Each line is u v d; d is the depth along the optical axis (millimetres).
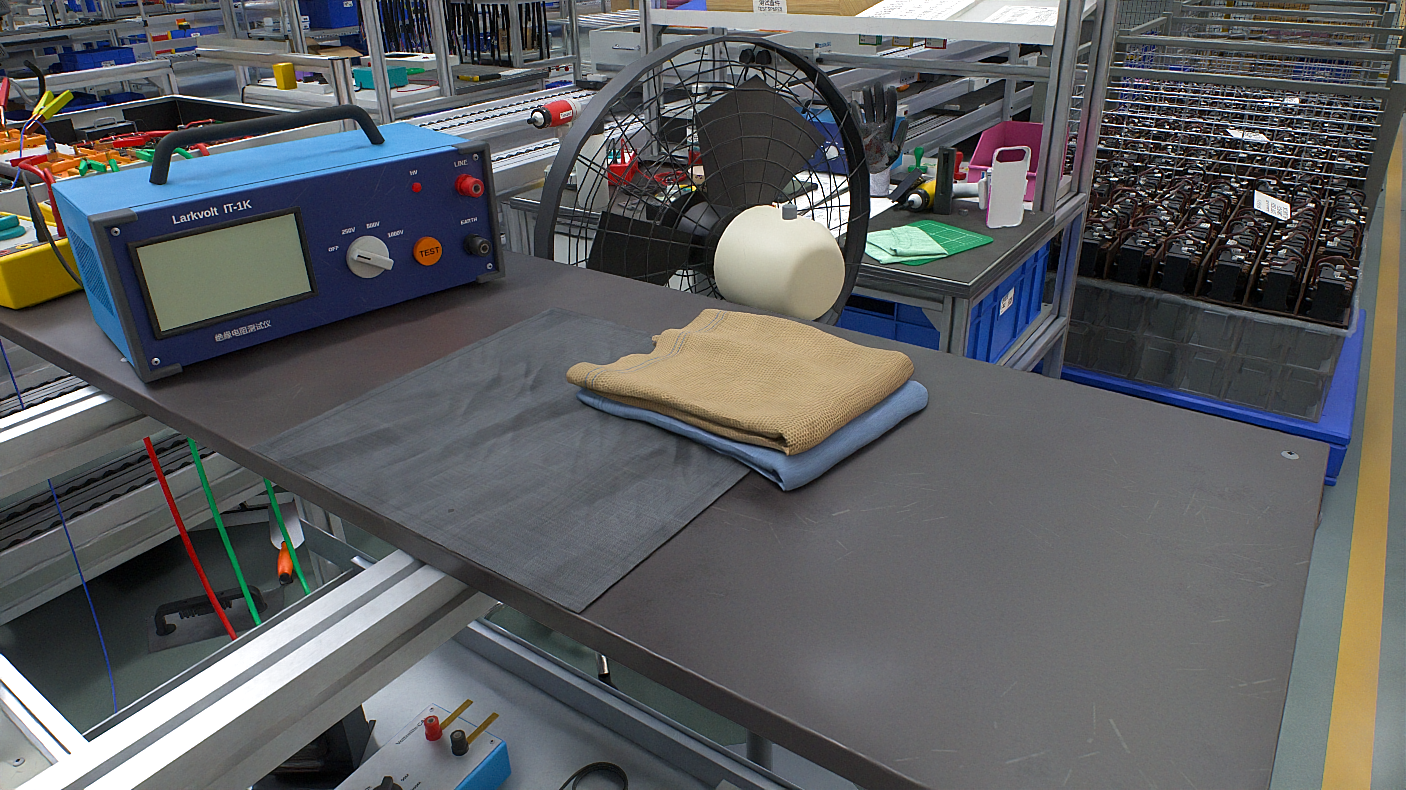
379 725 1041
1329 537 2123
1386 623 1857
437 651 1148
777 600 436
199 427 606
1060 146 1861
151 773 373
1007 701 376
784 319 671
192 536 2232
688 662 401
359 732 994
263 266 683
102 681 1794
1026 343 2157
